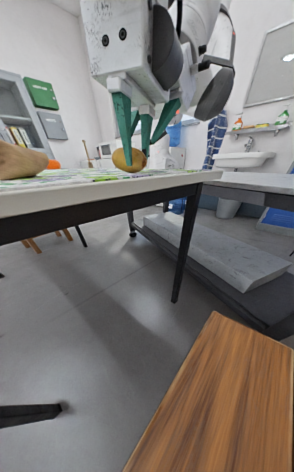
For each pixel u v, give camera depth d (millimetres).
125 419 411
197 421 165
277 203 306
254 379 196
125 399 445
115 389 466
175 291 668
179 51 152
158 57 145
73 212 172
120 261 1076
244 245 721
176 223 999
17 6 1603
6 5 1560
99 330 632
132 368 512
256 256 636
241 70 1293
